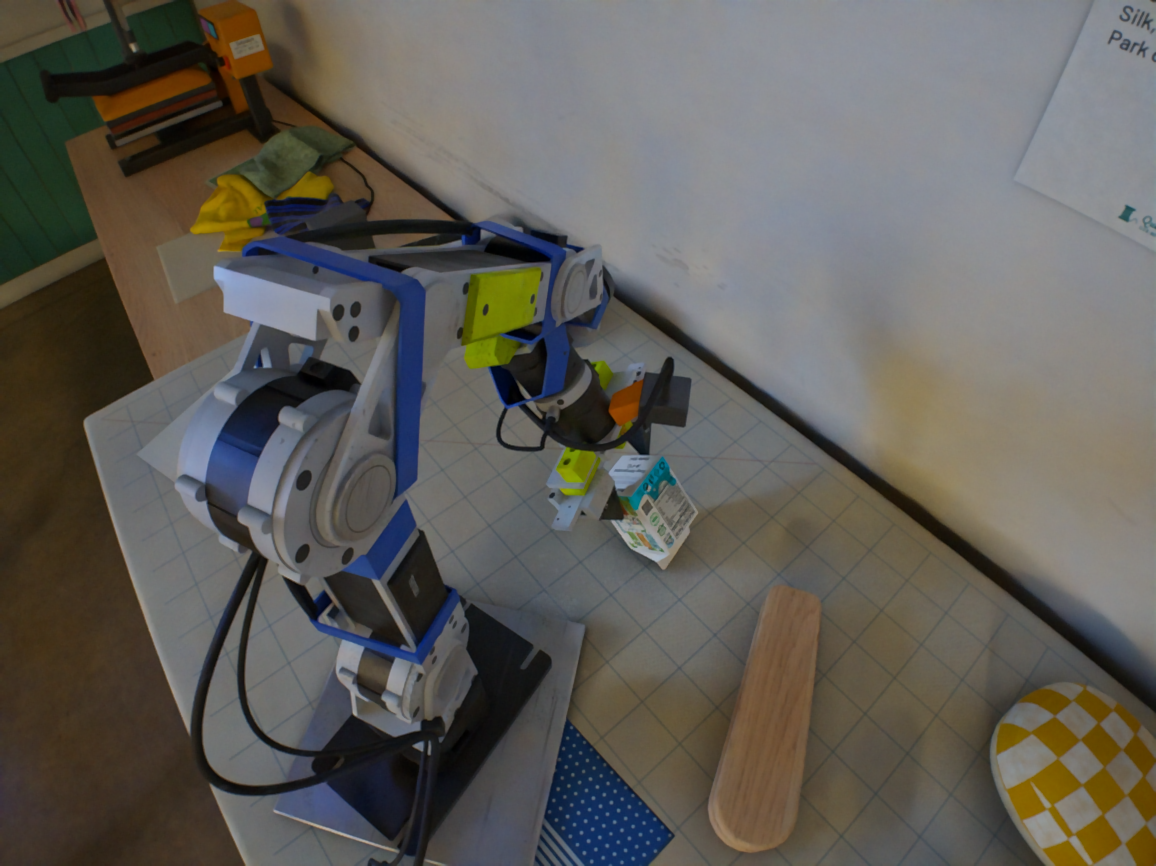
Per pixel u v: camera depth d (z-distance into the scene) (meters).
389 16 1.100
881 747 0.533
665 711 0.563
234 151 1.550
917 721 0.545
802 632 0.563
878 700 0.560
